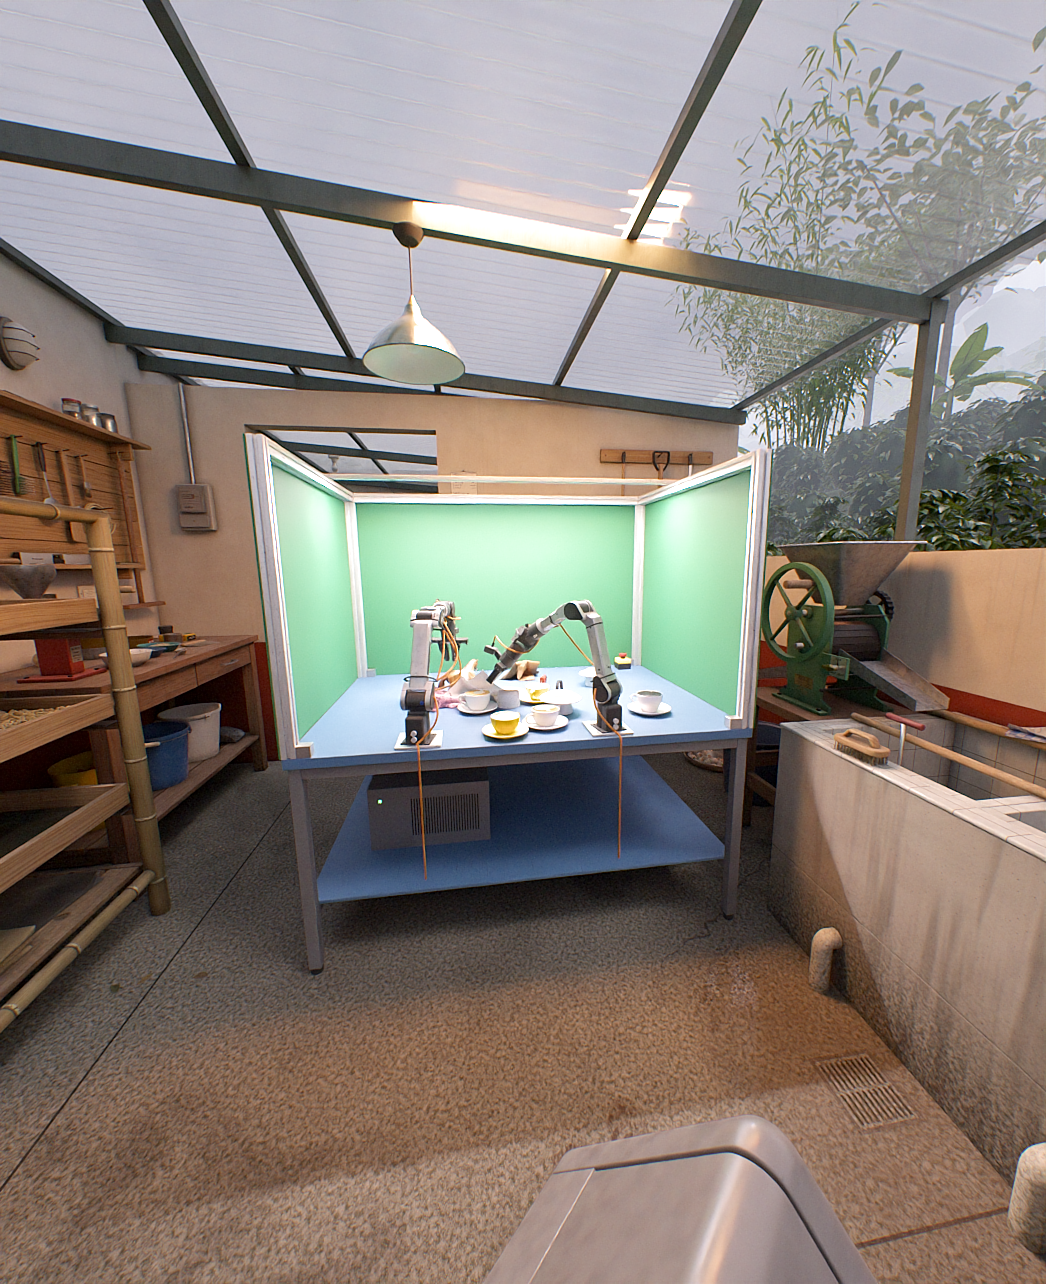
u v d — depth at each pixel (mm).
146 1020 1356
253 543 2925
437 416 2961
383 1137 1073
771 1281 285
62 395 2268
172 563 2877
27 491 2005
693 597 1963
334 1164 1025
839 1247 322
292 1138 1073
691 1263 290
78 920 1455
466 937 1647
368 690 2119
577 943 1616
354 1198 970
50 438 2167
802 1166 342
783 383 2683
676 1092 1158
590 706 1847
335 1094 1161
